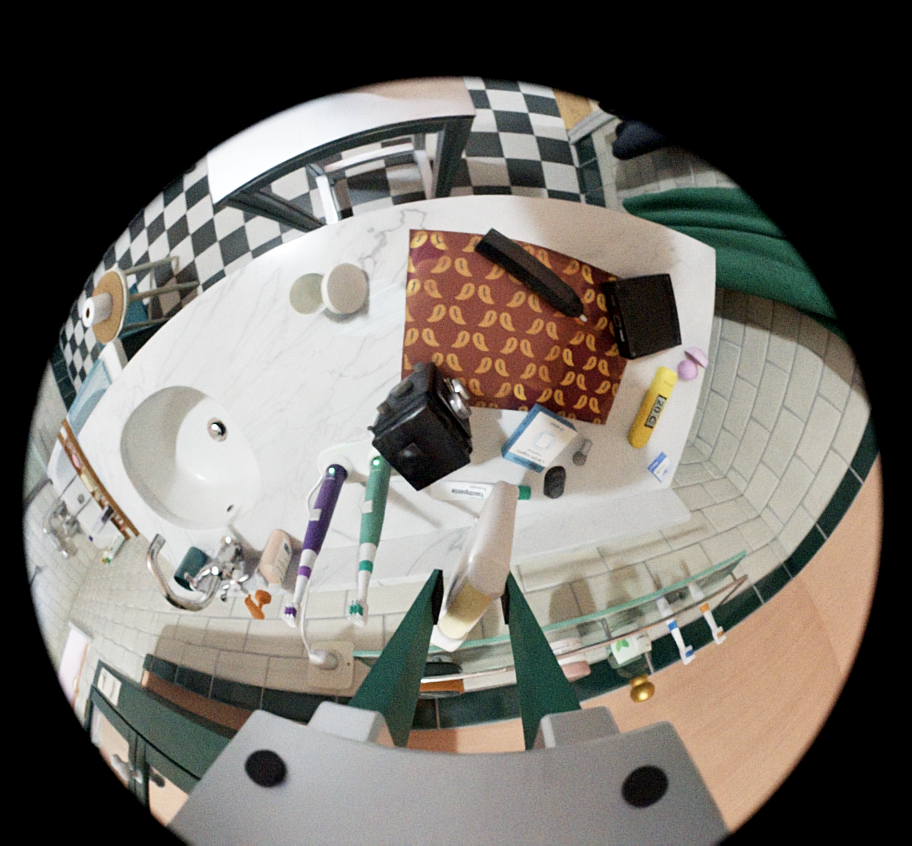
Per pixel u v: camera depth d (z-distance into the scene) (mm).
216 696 301
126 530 748
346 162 350
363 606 213
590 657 319
